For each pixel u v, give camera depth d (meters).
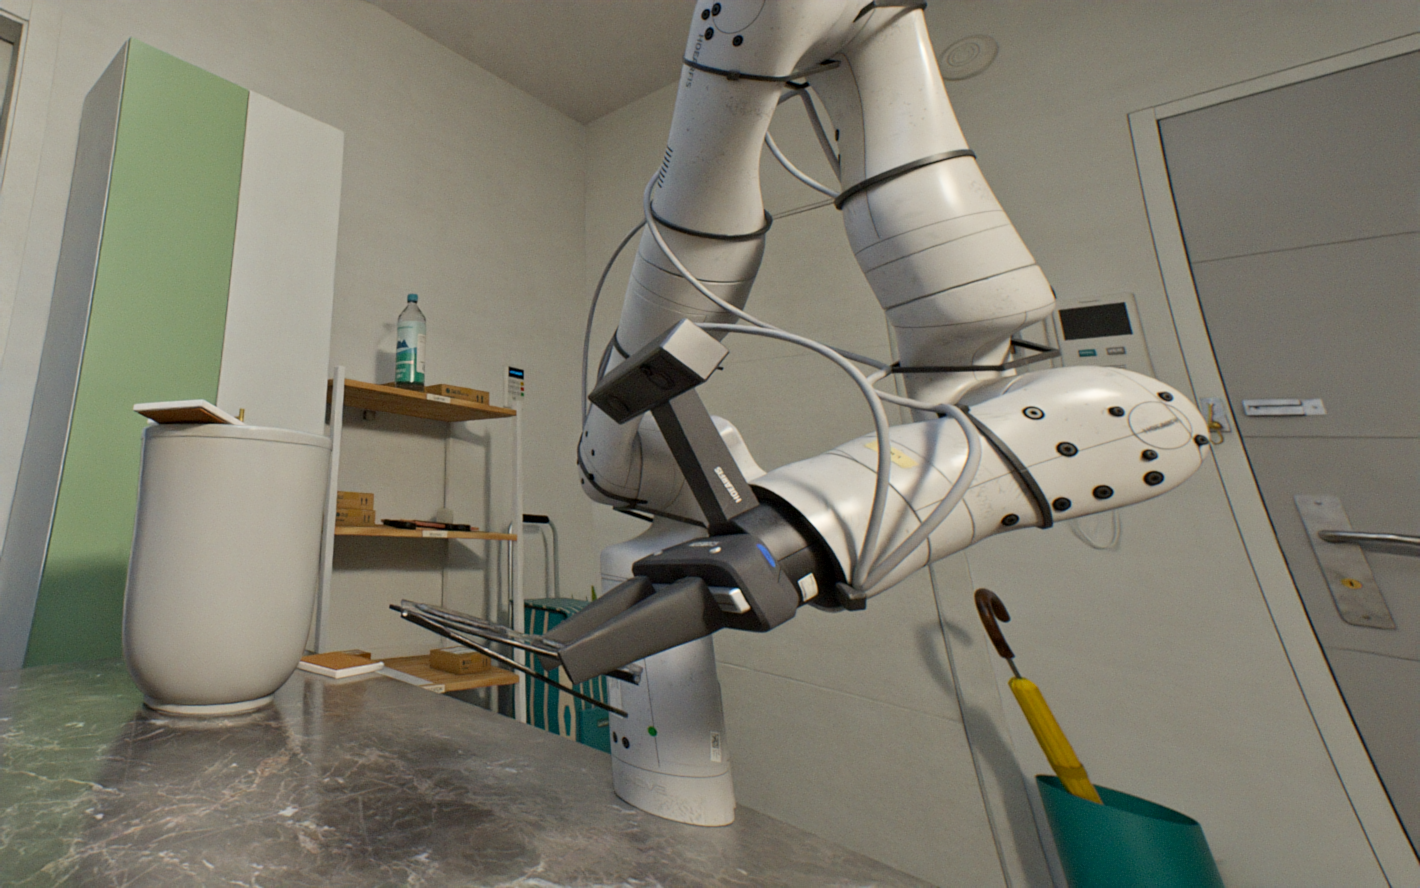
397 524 1.970
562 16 2.716
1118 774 1.854
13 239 1.783
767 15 0.487
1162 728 1.819
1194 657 1.802
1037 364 2.006
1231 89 1.937
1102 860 1.691
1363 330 1.741
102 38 2.028
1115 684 1.871
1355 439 1.720
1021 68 2.218
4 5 1.877
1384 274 1.741
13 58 1.948
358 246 2.456
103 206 1.599
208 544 0.810
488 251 2.862
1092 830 1.703
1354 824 1.665
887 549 0.399
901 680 2.140
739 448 0.457
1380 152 1.782
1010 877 1.946
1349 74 1.835
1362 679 1.675
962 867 2.016
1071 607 1.933
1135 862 1.665
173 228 1.661
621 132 3.243
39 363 1.779
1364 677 1.674
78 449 1.457
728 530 0.427
